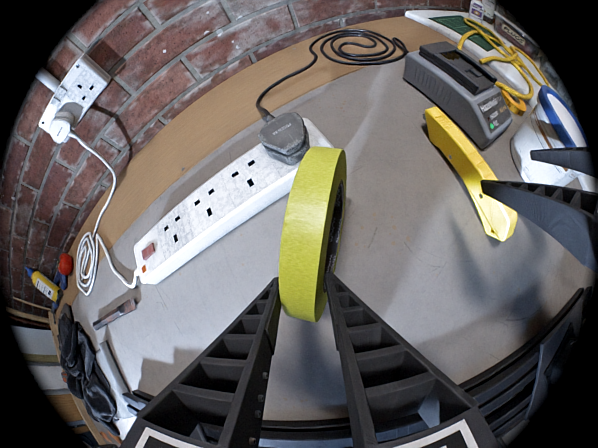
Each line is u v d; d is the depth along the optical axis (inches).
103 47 5.18
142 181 12.67
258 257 9.01
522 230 6.16
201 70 11.60
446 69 6.58
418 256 7.46
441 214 7.57
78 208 13.35
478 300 6.27
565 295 4.03
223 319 8.69
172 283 9.81
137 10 4.58
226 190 8.80
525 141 5.42
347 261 8.11
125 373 9.31
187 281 9.60
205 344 8.58
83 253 13.68
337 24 12.20
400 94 9.42
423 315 6.84
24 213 7.27
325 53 11.37
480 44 8.29
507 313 5.60
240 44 11.17
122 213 12.57
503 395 3.40
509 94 7.16
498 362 5.00
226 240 9.59
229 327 3.06
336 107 10.06
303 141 7.34
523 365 3.48
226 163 10.76
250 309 3.66
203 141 11.80
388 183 8.45
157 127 13.58
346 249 8.23
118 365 9.61
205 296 9.17
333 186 4.10
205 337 8.67
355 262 8.02
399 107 9.23
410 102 9.16
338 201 6.95
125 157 13.68
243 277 8.95
